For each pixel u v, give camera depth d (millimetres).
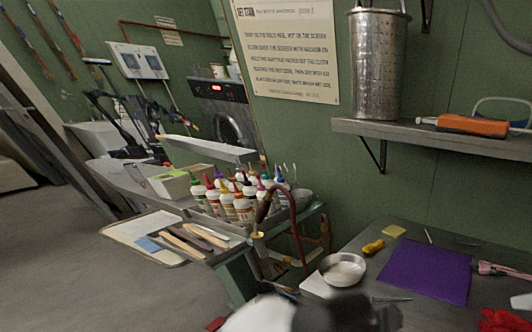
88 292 1786
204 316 1676
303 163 1083
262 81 919
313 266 1578
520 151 525
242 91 2349
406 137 610
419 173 877
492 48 598
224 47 3007
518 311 640
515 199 790
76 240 2281
